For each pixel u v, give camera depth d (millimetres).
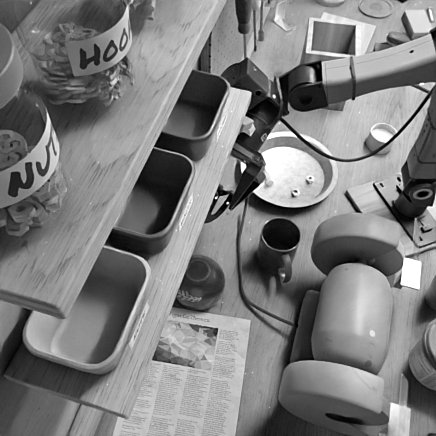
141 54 370
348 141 1243
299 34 1477
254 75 805
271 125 850
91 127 327
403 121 1288
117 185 301
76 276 268
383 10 1550
